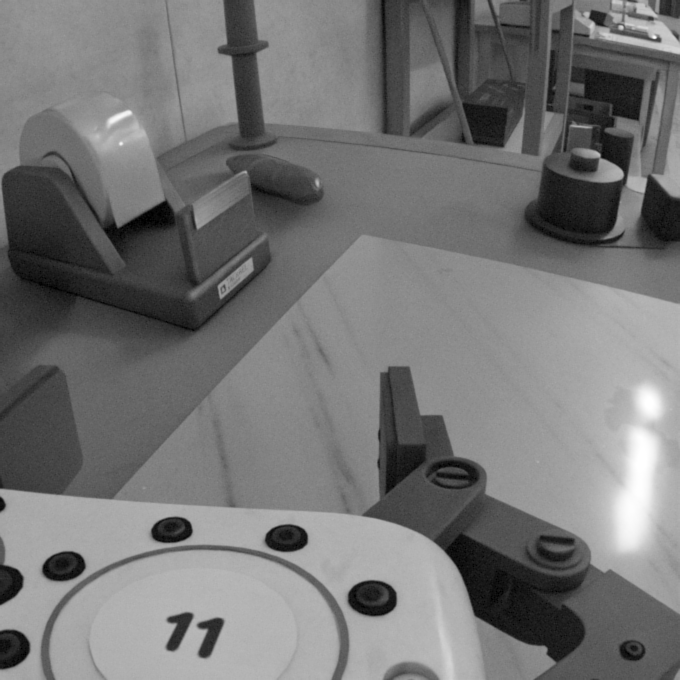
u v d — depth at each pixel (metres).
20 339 0.366
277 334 0.353
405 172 0.565
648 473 0.250
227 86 0.757
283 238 0.459
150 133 0.652
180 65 0.661
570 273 0.399
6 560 0.058
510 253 0.425
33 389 0.126
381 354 0.333
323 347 0.341
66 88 0.519
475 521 0.091
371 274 0.405
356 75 1.101
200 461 0.273
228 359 0.338
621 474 0.251
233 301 0.388
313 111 0.988
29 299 0.409
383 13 1.137
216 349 0.346
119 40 0.560
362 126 1.187
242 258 0.383
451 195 0.515
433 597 0.058
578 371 0.312
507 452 0.268
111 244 0.370
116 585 0.056
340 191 0.531
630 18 2.440
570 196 0.421
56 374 0.135
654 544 0.218
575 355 0.323
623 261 0.411
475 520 0.091
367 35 1.098
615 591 0.074
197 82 0.699
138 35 0.582
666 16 5.794
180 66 0.662
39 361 0.345
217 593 0.056
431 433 0.120
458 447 0.273
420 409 0.296
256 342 0.350
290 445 0.280
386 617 0.055
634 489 0.243
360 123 1.175
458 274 0.400
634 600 0.072
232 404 0.305
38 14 0.454
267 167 0.500
